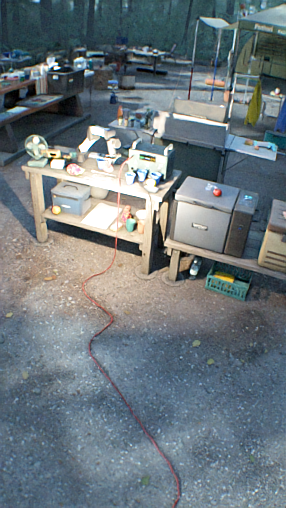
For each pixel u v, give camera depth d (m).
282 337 2.772
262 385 2.411
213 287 3.125
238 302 3.060
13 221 3.757
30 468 1.823
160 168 2.873
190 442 2.054
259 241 3.093
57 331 2.656
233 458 1.976
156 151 2.871
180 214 2.821
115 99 7.636
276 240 2.626
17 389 2.229
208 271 3.359
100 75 8.517
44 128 5.891
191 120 3.684
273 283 3.290
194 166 4.008
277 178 5.191
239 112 8.029
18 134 5.618
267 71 12.956
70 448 1.956
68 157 3.118
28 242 3.492
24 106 5.227
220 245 2.852
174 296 3.064
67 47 15.671
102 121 6.616
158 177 2.846
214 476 1.881
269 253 2.711
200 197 2.728
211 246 2.887
